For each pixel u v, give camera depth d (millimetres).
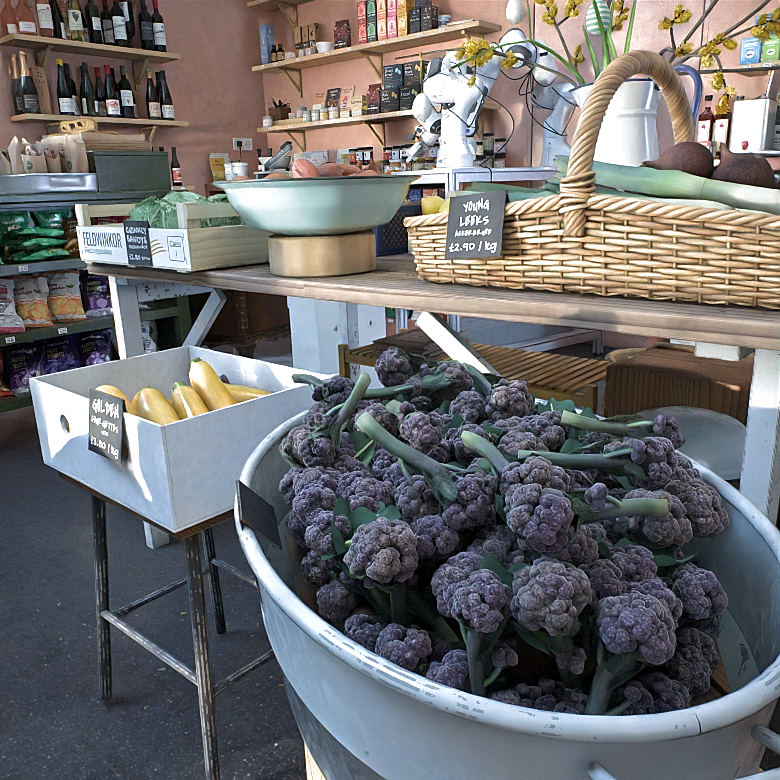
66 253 2634
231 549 1859
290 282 1216
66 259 2625
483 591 473
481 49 1573
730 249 797
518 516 480
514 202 953
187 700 1312
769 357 777
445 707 425
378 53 4435
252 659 1421
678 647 561
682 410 1186
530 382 1633
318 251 1220
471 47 1569
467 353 1142
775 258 776
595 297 932
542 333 3541
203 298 3247
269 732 1228
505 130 4034
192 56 4769
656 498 555
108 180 2732
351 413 758
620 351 1997
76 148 2606
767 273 783
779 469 824
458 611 476
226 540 1908
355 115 4458
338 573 676
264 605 645
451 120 3052
